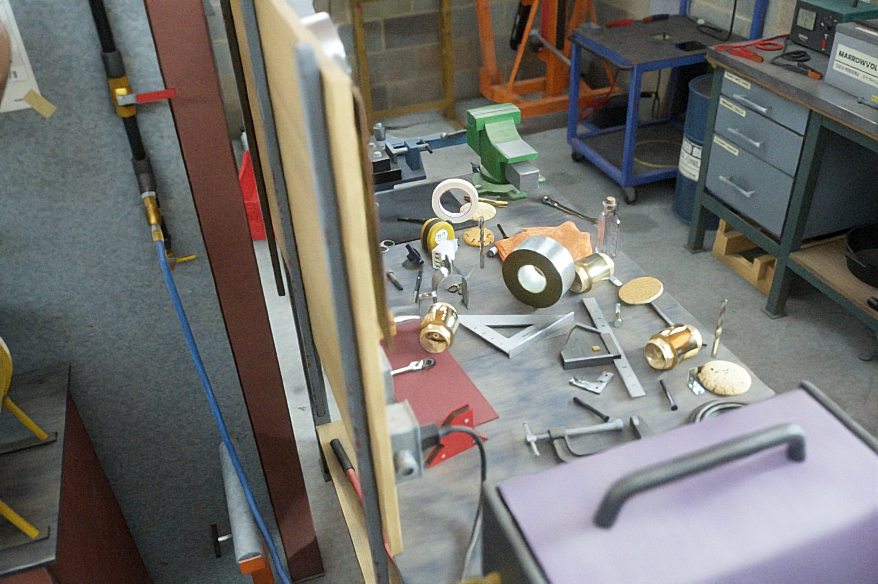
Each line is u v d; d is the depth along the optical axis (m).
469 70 4.986
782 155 2.742
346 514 2.017
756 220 2.958
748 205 2.982
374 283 0.919
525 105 4.419
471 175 2.106
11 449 1.302
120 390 1.581
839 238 3.163
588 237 1.781
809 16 2.825
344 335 0.911
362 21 4.259
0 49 1.009
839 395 2.611
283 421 1.780
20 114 1.239
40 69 1.214
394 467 1.056
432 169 4.222
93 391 1.560
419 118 4.843
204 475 1.780
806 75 2.633
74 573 1.267
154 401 1.624
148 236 1.425
